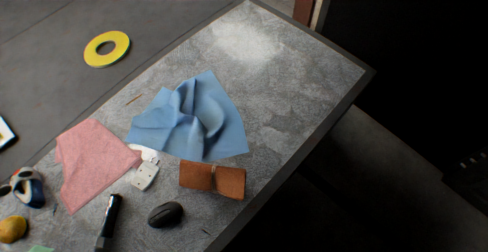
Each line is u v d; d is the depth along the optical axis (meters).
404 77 1.156
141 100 0.781
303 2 1.303
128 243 0.605
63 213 0.627
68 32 0.920
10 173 0.669
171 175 0.684
